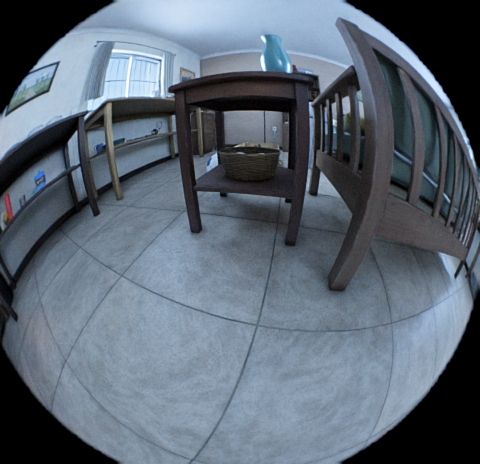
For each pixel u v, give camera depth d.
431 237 0.147
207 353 0.274
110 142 0.797
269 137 2.838
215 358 0.264
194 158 2.181
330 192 0.993
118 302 0.364
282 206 0.806
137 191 1.164
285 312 0.350
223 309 0.372
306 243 0.561
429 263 0.270
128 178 1.665
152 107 1.303
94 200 0.822
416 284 0.248
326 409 0.093
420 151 0.089
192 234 0.637
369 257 0.455
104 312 0.323
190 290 0.422
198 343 0.294
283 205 0.815
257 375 0.223
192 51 1.527
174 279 0.453
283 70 0.261
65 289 0.344
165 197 0.981
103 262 0.500
